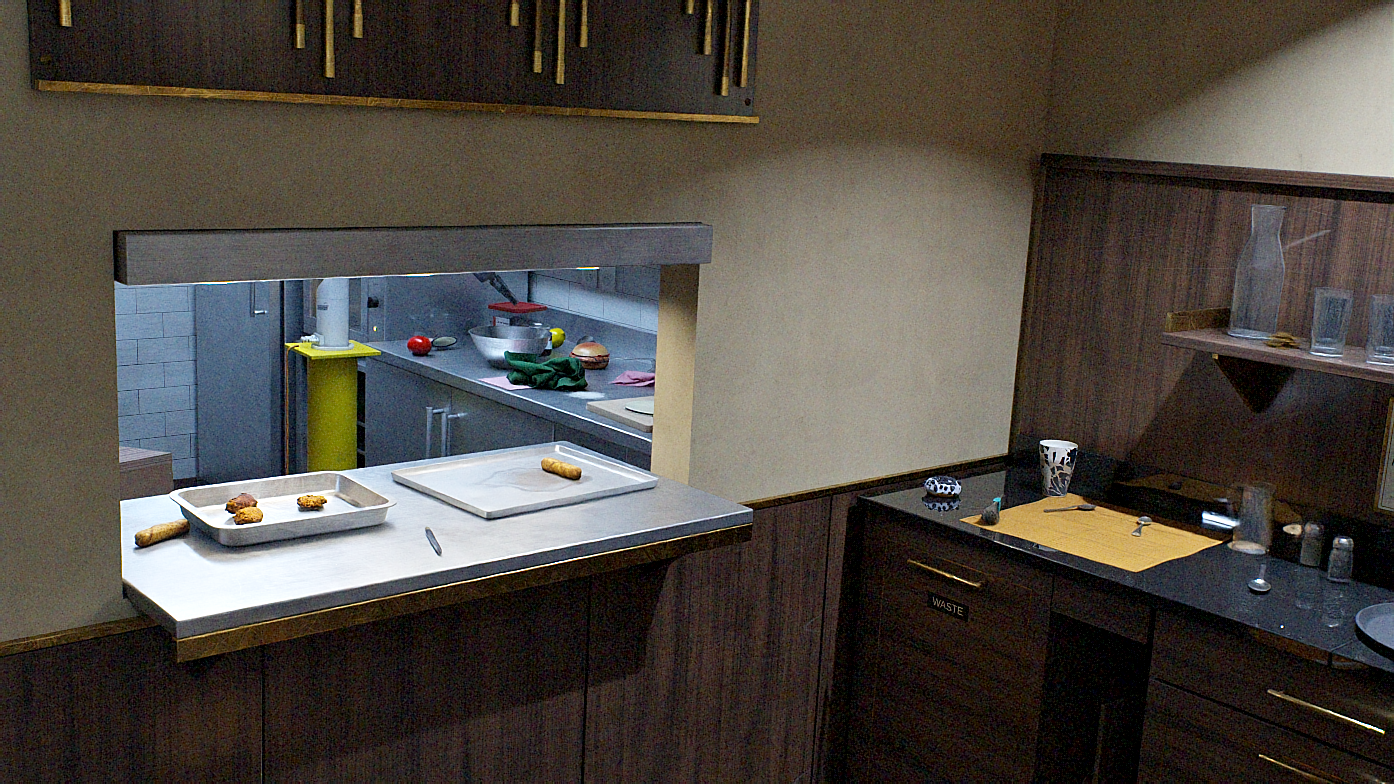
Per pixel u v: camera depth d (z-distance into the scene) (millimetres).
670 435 2879
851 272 3043
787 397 2988
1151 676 2659
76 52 1948
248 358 5295
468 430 4213
